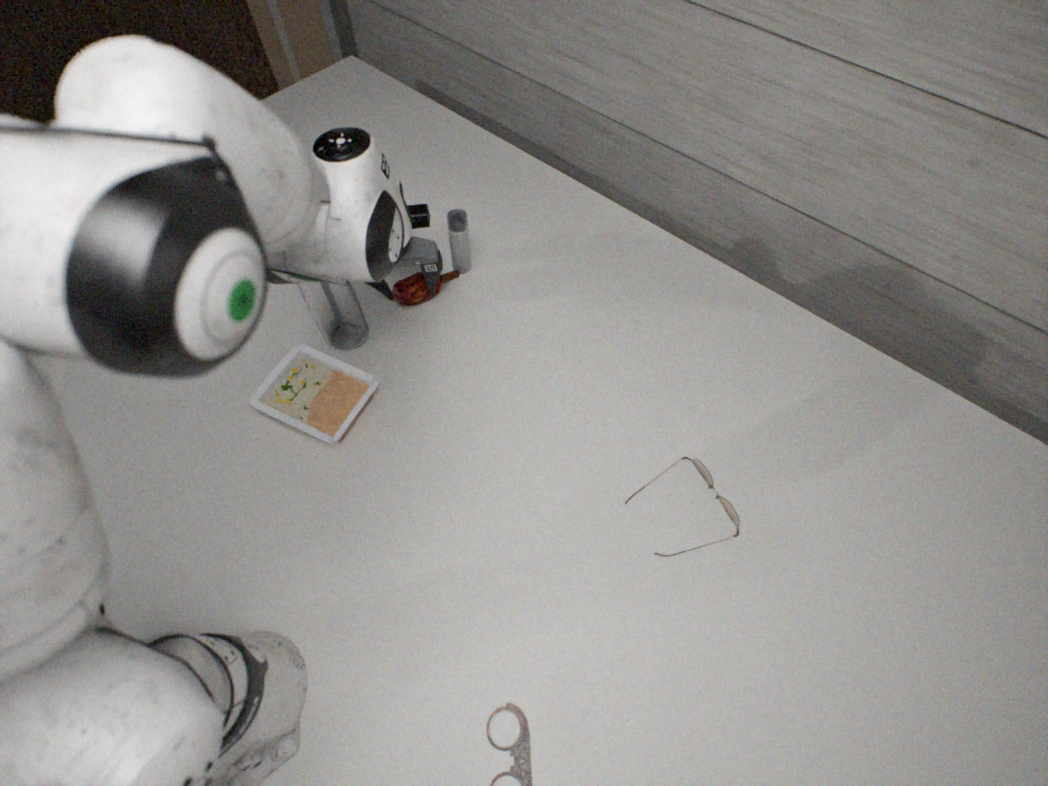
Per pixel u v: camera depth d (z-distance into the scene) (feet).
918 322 3.335
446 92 4.845
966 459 2.732
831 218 3.234
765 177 3.339
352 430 2.752
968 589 2.397
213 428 2.743
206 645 1.598
